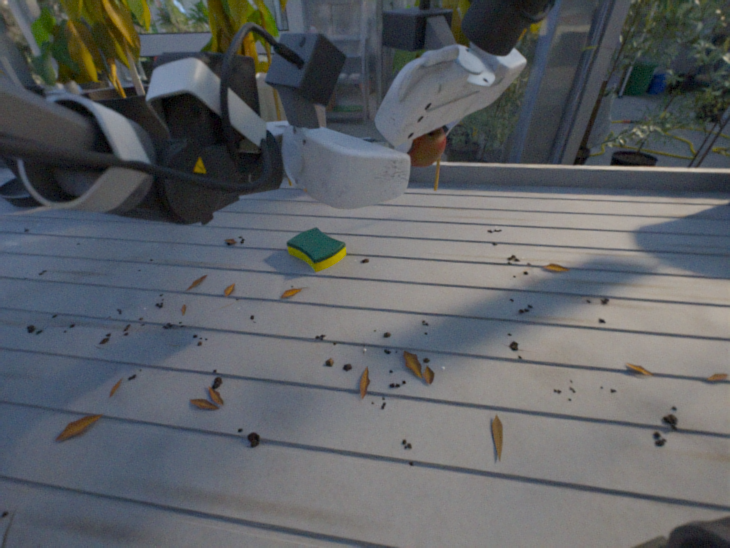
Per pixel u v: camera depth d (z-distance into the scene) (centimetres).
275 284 52.6
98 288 53.0
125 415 35.6
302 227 66.8
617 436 32.4
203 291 51.7
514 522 27.2
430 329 44.2
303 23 139.5
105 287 53.7
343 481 29.9
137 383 38.7
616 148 320.8
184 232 66.5
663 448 31.4
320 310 47.6
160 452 32.4
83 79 58.1
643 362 39.1
